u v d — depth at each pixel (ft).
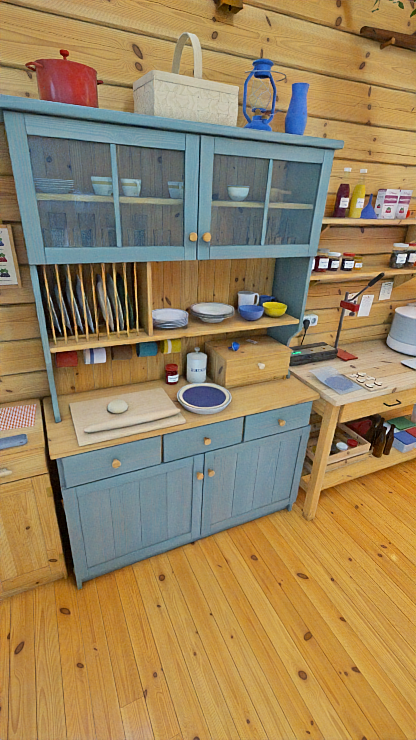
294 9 5.186
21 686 4.838
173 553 6.651
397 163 7.011
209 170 4.561
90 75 3.902
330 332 8.141
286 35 5.277
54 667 5.032
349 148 6.435
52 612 5.663
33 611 5.693
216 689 4.883
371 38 5.854
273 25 5.156
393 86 6.313
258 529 7.205
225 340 6.809
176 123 4.145
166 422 5.299
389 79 6.218
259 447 6.348
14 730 4.461
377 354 7.994
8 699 4.720
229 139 4.510
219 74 5.119
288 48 5.357
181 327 5.670
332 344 8.308
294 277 6.243
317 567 6.530
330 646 5.405
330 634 5.550
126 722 4.555
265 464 6.598
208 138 4.404
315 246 5.706
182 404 5.677
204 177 4.571
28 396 5.863
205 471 5.992
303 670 5.121
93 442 4.876
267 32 5.159
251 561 6.575
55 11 4.194
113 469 5.193
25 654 5.158
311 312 7.643
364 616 5.814
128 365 6.267
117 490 5.402
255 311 6.288
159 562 6.480
